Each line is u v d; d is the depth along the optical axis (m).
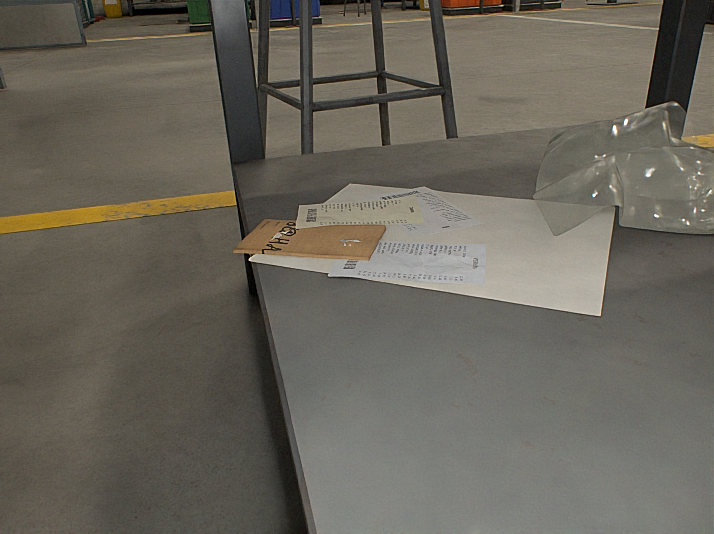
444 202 0.603
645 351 0.357
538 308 0.408
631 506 0.256
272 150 1.616
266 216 0.593
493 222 0.550
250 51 0.729
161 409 0.642
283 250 0.507
